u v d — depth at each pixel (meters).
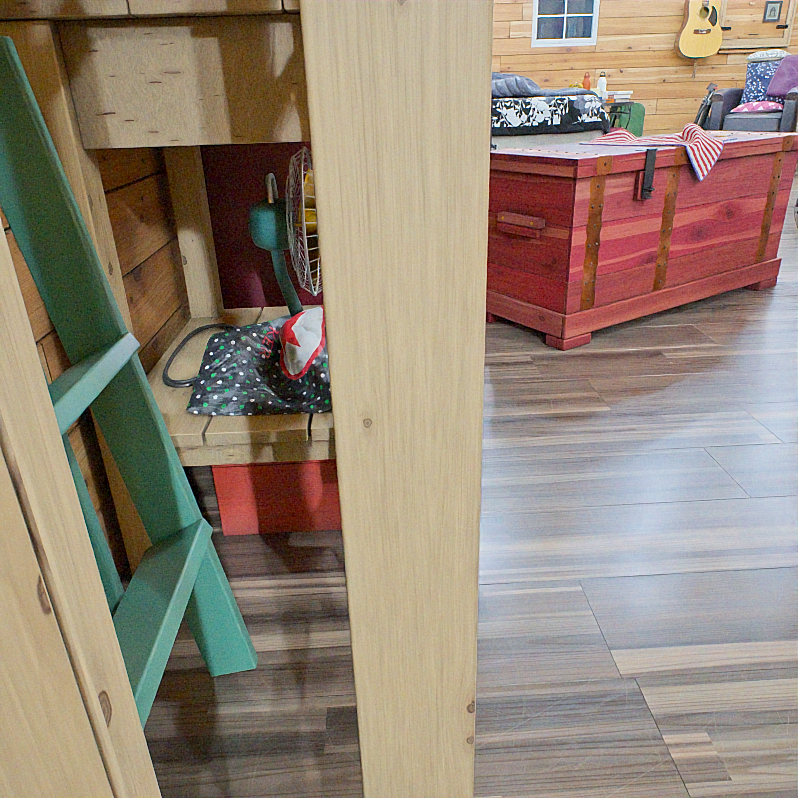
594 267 1.859
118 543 1.043
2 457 0.113
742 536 1.098
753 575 1.011
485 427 1.481
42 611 0.123
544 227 1.841
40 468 0.125
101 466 0.993
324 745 0.769
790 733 0.764
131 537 1.005
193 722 0.803
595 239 1.822
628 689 0.827
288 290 1.272
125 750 0.158
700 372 1.724
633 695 0.819
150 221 1.269
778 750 0.745
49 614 0.125
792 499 1.190
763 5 6.077
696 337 1.962
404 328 0.286
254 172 1.454
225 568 1.065
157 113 0.781
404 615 0.354
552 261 1.853
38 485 0.124
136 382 0.686
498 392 1.650
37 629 0.121
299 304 1.290
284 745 0.771
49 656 0.125
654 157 1.813
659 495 1.215
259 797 0.715
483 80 0.247
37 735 0.119
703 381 1.672
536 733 0.775
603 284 1.907
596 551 1.074
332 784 0.725
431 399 0.301
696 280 2.140
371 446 0.310
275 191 1.233
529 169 1.815
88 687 0.141
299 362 1.024
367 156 0.256
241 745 0.773
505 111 4.312
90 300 0.648
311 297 1.578
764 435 1.408
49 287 0.641
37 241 0.622
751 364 1.762
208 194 1.469
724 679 0.836
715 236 2.131
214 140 0.796
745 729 0.771
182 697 0.837
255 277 1.551
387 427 0.306
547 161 1.754
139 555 1.020
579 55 6.179
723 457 1.330
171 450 0.730
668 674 0.846
